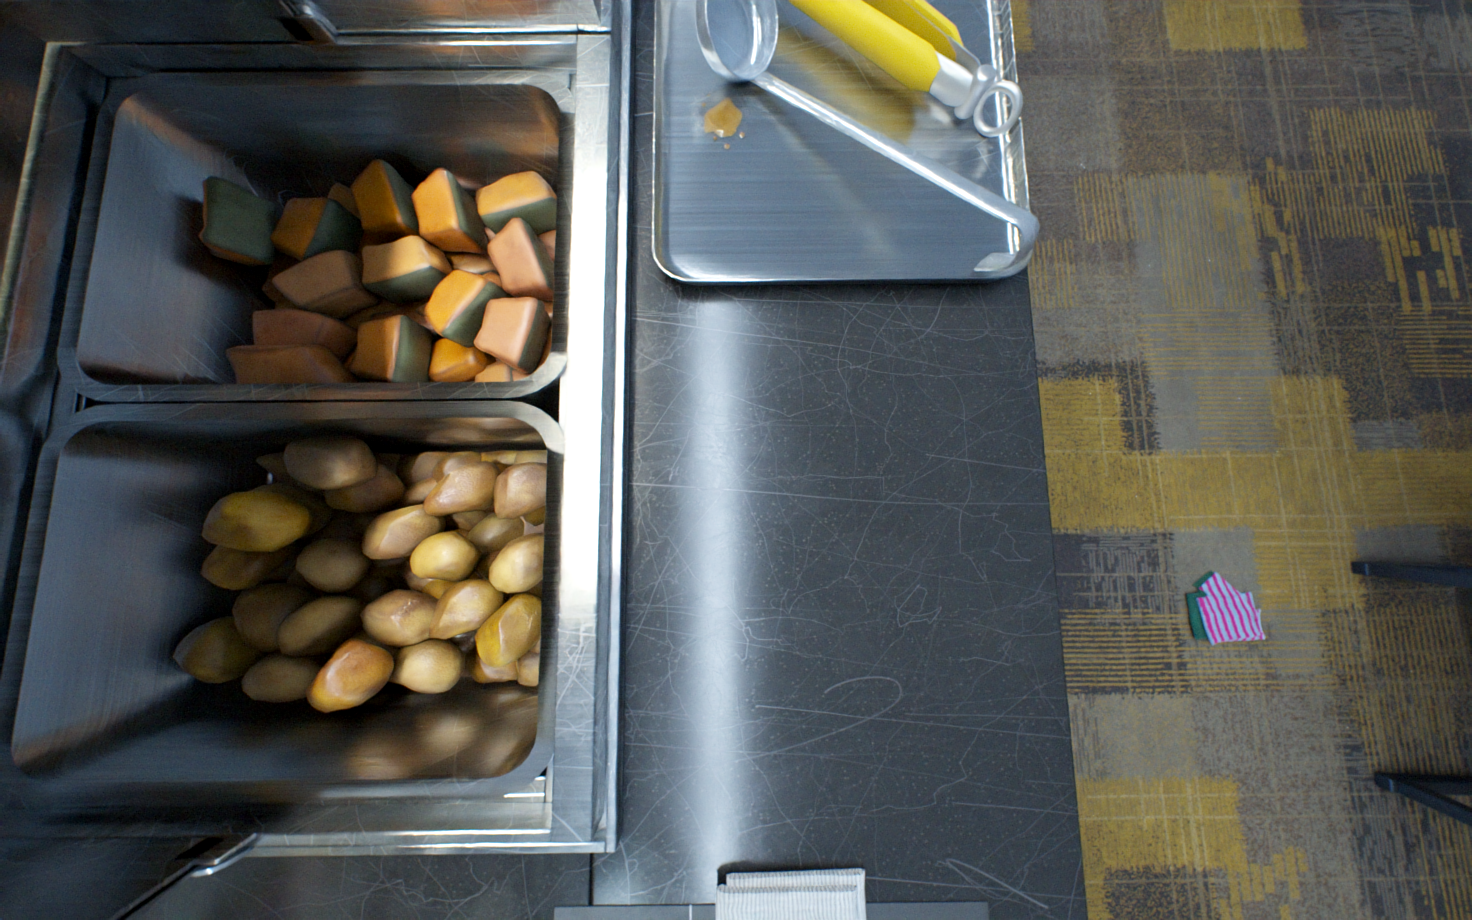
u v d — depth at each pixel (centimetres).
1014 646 22.0
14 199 22.2
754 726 21.6
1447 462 113.8
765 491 22.9
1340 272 119.7
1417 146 124.1
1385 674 107.7
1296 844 103.3
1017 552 22.6
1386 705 106.9
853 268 23.9
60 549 22.4
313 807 20.8
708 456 23.1
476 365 30.7
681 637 22.0
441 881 20.8
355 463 24.8
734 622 22.1
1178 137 124.3
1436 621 109.2
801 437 23.2
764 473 23.0
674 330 23.9
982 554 22.5
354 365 27.9
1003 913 20.6
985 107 25.0
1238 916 101.6
